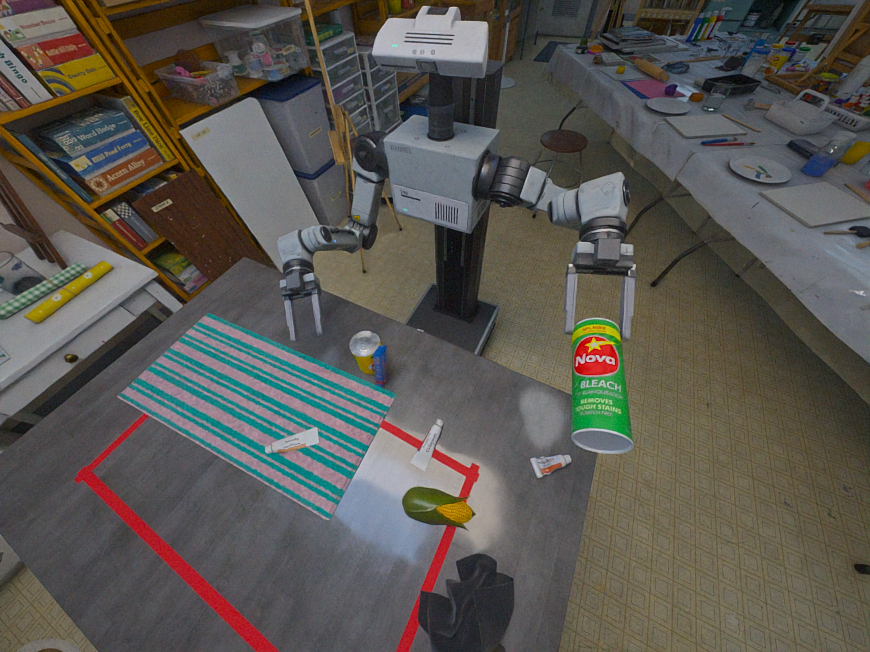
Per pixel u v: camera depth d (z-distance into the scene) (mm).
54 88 1011
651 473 1298
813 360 1576
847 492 1236
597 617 1047
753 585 1082
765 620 1030
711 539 1161
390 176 814
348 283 1997
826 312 1017
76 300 1064
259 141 1657
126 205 1289
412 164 755
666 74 1908
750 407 1446
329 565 580
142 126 1243
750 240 1216
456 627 505
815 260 1037
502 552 583
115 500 656
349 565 579
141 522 630
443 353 840
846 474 1273
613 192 468
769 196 1194
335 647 516
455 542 594
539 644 511
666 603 1062
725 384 1516
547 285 1932
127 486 671
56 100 1020
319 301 698
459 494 641
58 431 748
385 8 2195
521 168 681
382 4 2152
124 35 1284
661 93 1831
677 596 1072
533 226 2275
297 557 589
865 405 1435
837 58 1800
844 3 3047
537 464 658
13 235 1215
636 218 1982
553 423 721
